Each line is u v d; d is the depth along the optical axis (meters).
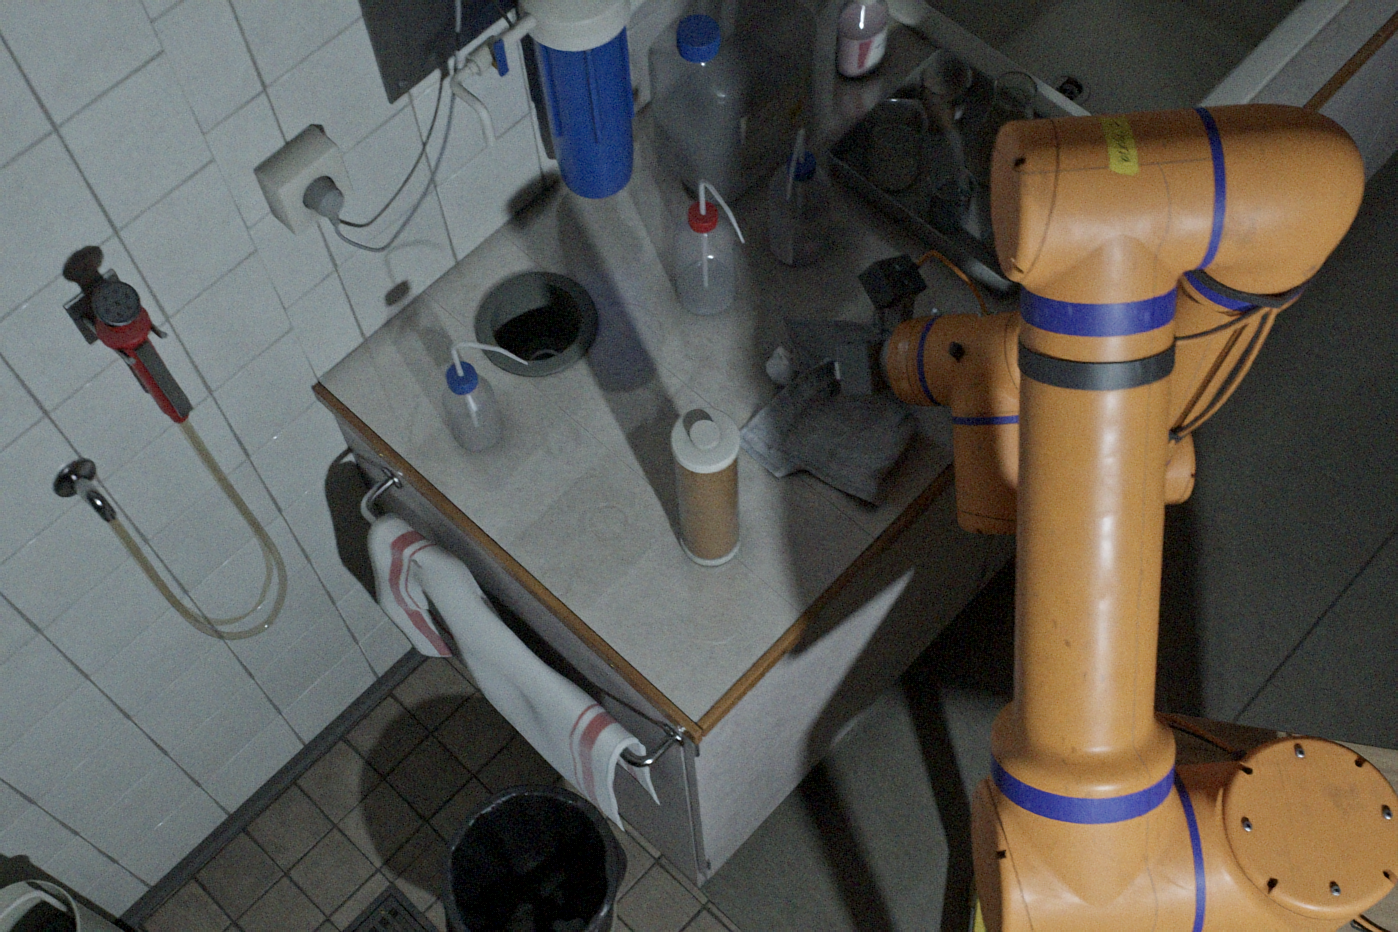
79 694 2.032
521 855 2.459
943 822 2.604
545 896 2.514
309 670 2.463
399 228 1.841
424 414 1.969
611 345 2.007
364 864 2.594
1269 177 1.197
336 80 1.679
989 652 2.731
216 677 2.264
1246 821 1.431
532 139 2.018
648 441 1.946
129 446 1.798
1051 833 1.408
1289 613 2.751
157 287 1.670
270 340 1.871
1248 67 2.163
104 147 1.497
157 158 1.556
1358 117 2.551
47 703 1.992
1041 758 1.399
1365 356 2.970
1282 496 2.848
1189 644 2.730
